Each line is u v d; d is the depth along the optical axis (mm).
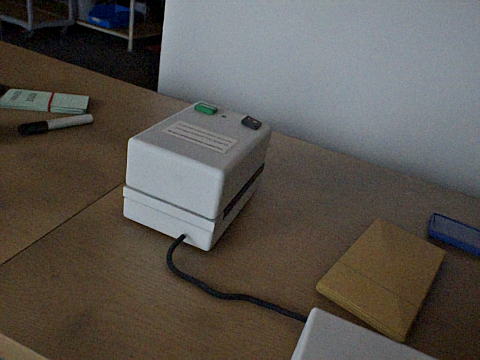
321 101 1140
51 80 925
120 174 637
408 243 602
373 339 277
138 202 518
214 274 485
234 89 1220
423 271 549
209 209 478
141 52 4841
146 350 380
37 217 511
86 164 643
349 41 1047
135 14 5436
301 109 1171
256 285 483
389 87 1060
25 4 5041
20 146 651
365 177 805
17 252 454
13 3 4914
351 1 1007
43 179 585
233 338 411
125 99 913
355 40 1041
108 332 389
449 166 1089
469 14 931
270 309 455
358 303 470
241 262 513
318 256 555
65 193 566
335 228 624
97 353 368
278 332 429
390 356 267
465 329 488
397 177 835
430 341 460
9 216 503
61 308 402
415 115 1066
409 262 561
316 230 609
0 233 475
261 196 663
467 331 486
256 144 548
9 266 435
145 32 5002
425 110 1052
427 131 1072
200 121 564
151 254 494
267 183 705
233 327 423
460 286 559
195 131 530
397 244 594
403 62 1023
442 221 685
